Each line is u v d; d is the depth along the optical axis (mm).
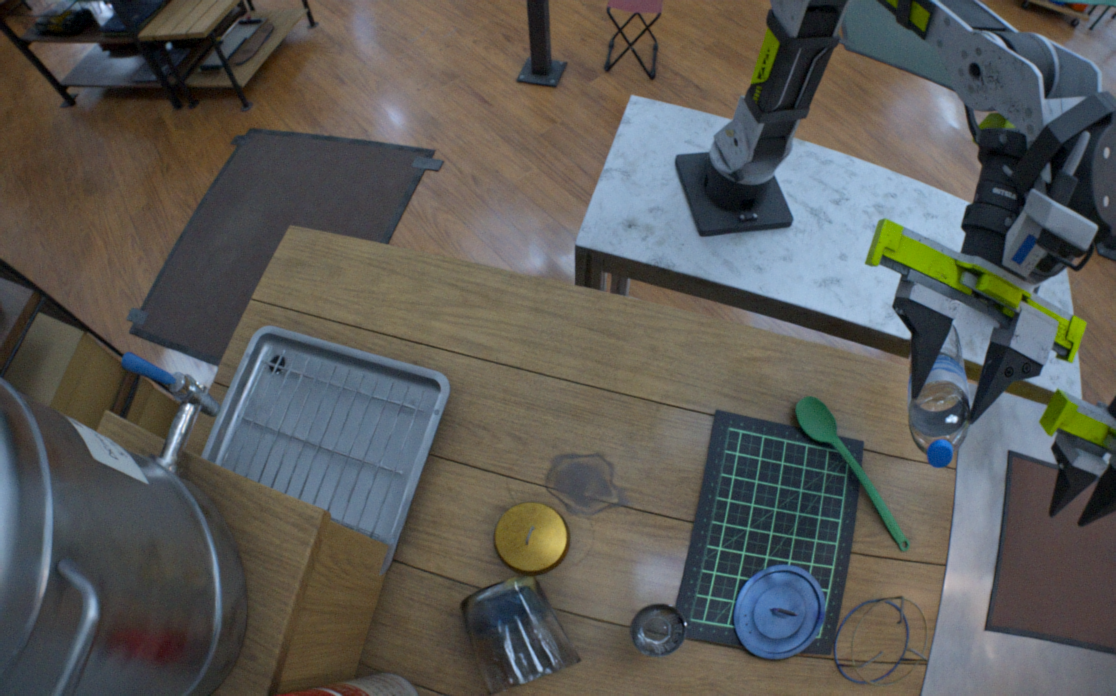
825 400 634
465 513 589
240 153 1957
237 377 631
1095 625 486
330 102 2053
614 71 2081
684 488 598
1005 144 302
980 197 327
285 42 2262
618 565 565
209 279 1719
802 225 820
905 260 347
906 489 586
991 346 351
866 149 1927
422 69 2111
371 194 1839
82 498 220
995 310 335
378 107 2025
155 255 1777
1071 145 248
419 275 710
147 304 1687
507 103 2010
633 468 608
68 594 192
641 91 2031
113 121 2135
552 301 692
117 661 220
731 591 547
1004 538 545
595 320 681
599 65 2097
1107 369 1531
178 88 2188
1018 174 288
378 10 2321
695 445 617
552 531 564
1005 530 550
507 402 640
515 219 1787
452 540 577
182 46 2139
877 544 562
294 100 2073
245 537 383
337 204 1827
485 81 2066
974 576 533
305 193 1853
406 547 574
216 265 1742
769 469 600
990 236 316
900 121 2005
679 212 829
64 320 1452
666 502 592
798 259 795
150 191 1913
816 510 579
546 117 1975
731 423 623
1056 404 340
